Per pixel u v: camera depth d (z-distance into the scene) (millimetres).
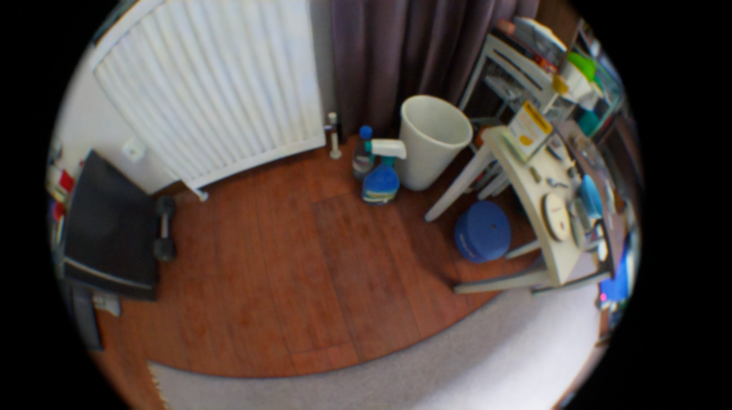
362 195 625
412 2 310
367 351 443
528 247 421
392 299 512
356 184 679
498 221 511
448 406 308
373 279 540
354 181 684
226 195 672
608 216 150
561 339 299
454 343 425
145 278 413
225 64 274
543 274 188
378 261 563
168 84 239
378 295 519
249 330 464
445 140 577
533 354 324
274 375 399
